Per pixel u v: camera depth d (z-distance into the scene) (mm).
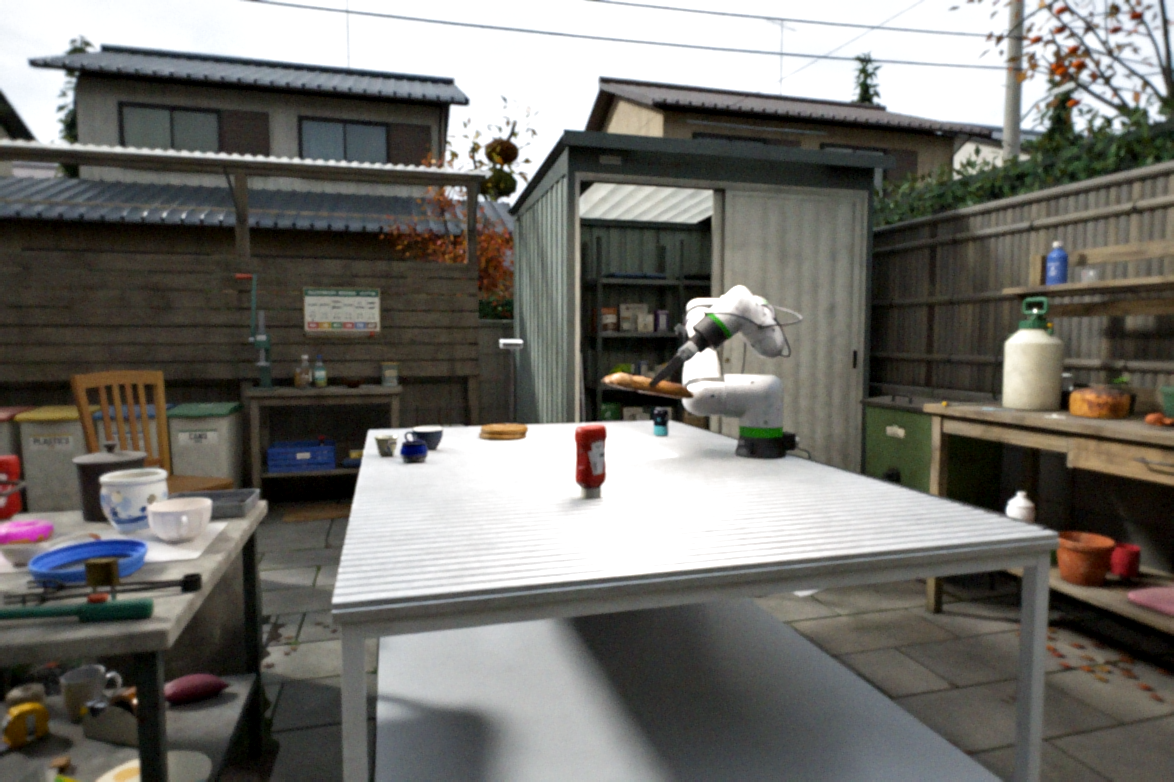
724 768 1434
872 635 2615
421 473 1892
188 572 1290
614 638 2055
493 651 1969
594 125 17986
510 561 1145
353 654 986
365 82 14258
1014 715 2058
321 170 4090
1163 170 2597
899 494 1639
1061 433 2273
